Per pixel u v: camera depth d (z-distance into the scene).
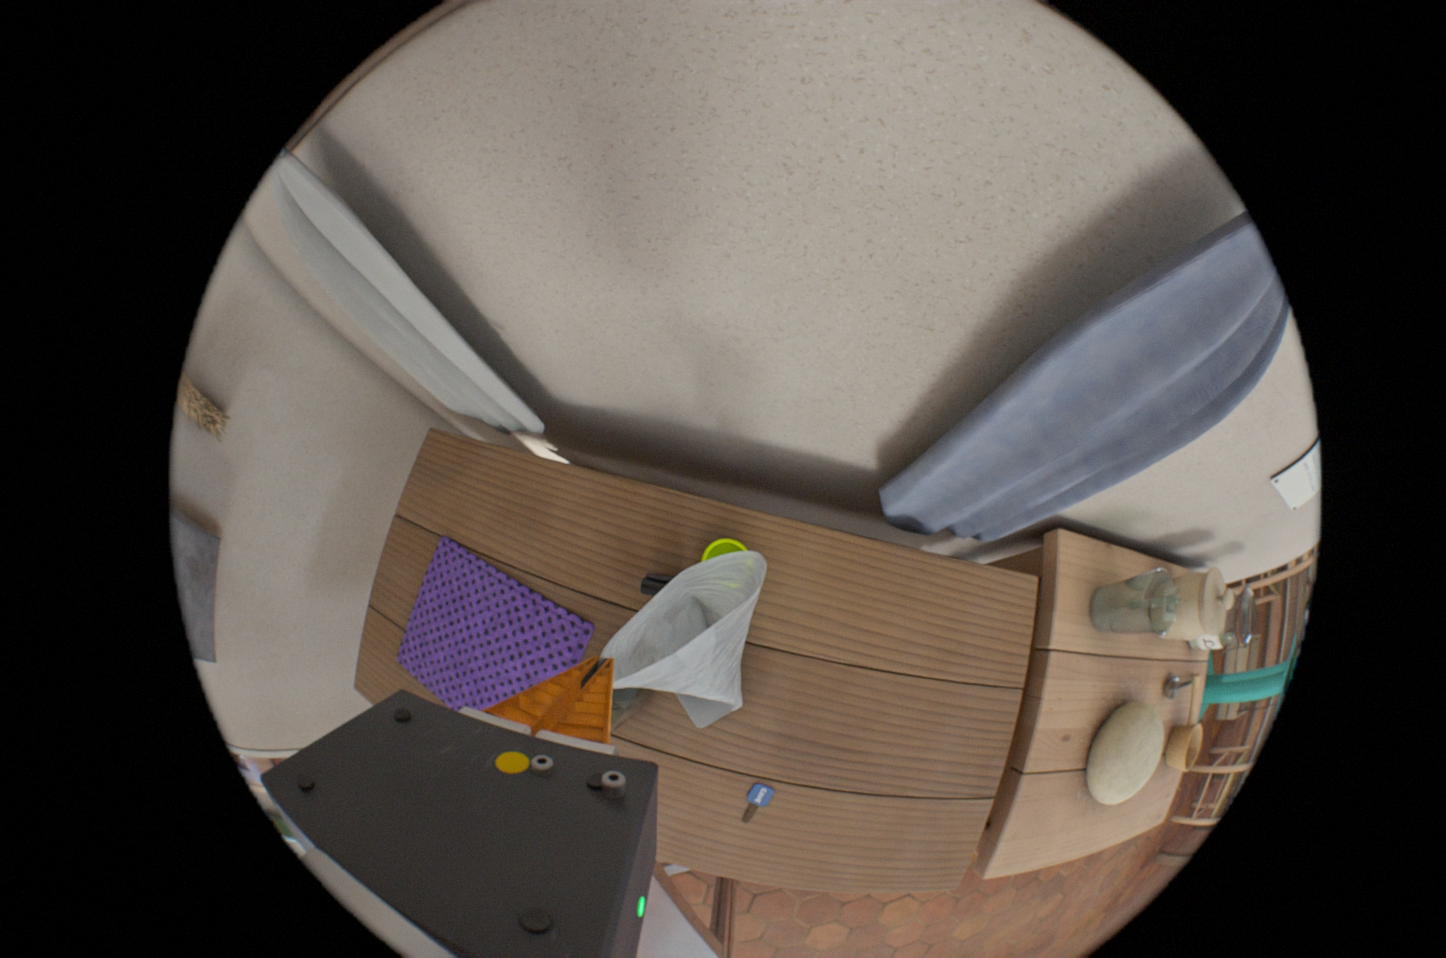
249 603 0.299
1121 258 0.135
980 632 0.413
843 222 0.196
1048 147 0.104
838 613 0.425
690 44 0.106
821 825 0.347
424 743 0.073
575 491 0.470
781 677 0.404
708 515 0.460
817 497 0.676
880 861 0.326
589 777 0.081
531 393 0.547
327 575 0.511
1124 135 0.070
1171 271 0.085
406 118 0.120
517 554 0.445
